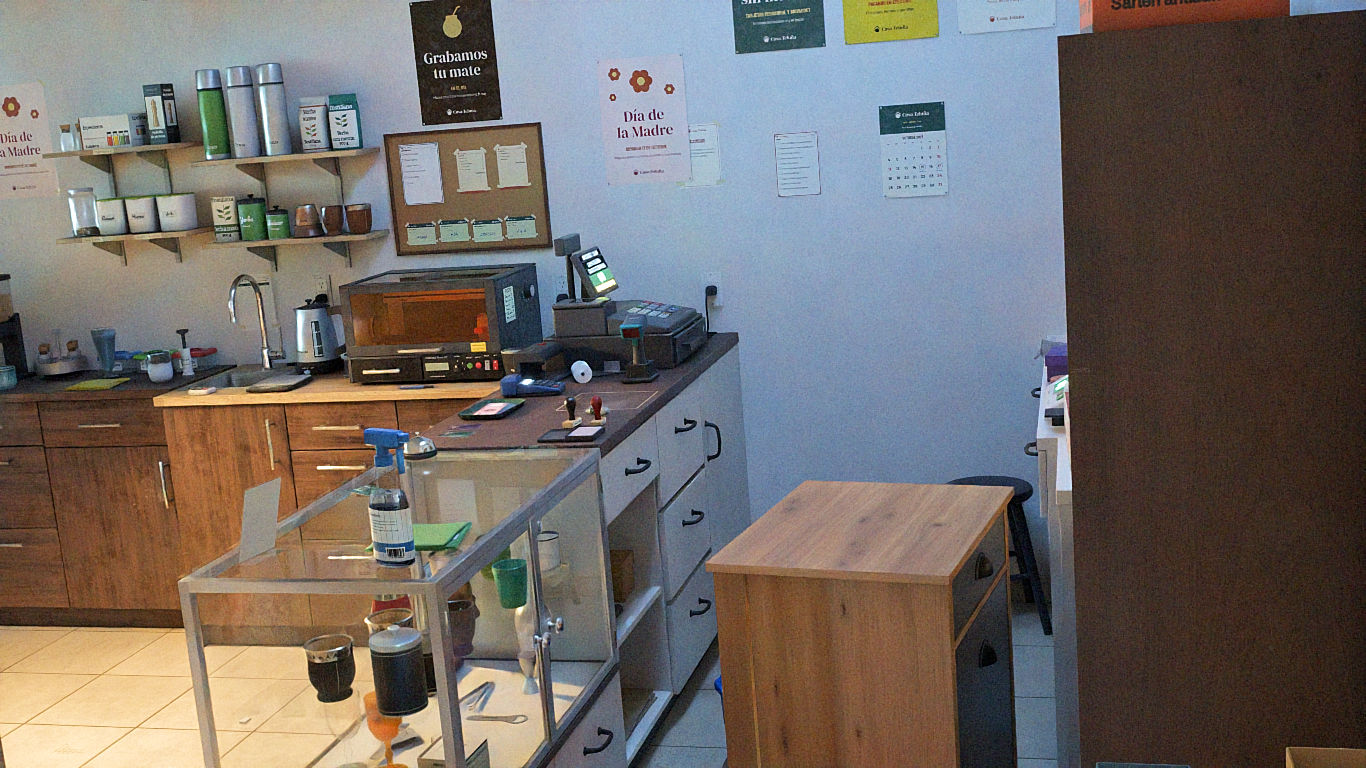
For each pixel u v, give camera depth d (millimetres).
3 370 5527
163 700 4848
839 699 2817
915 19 4825
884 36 4859
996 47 4784
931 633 2701
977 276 4942
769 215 5073
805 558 2796
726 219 5113
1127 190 2118
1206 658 2222
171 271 5683
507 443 3758
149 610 5558
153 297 5725
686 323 4758
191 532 5204
